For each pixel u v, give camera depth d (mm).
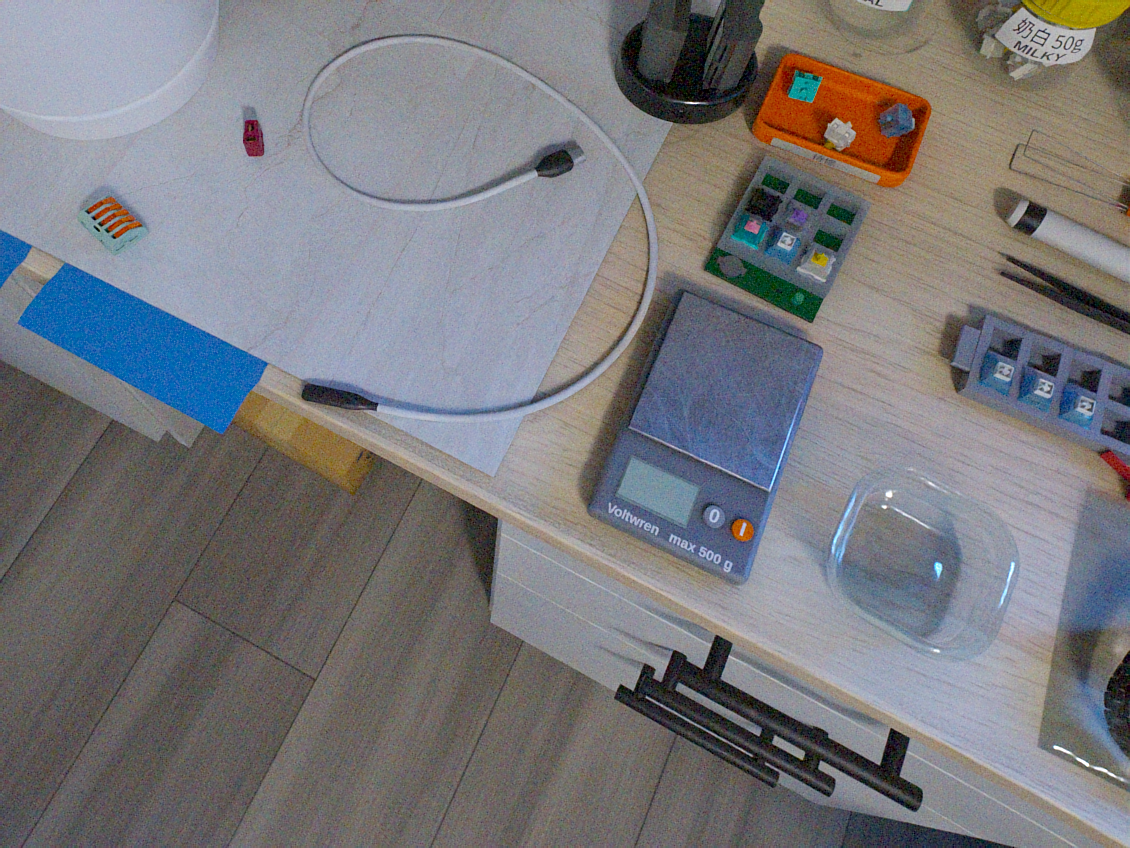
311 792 1108
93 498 1240
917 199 580
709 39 592
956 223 574
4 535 1222
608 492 492
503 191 579
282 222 569
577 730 1134
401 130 596
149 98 566
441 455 516
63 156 587
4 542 1219
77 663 1162
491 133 595
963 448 519
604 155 589
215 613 1185
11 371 1309
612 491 492
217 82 610
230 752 1124
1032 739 464
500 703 1145
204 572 1204
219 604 1189
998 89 612
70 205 573
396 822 1097
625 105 604
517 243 564
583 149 591
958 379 535
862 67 619
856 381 534
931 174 587
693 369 515
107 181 580
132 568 1206
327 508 1235
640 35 599
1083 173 588
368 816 1099
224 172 583
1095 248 551
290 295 550
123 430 1276
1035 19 570
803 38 628
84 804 1104
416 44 623
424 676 1157
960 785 593
